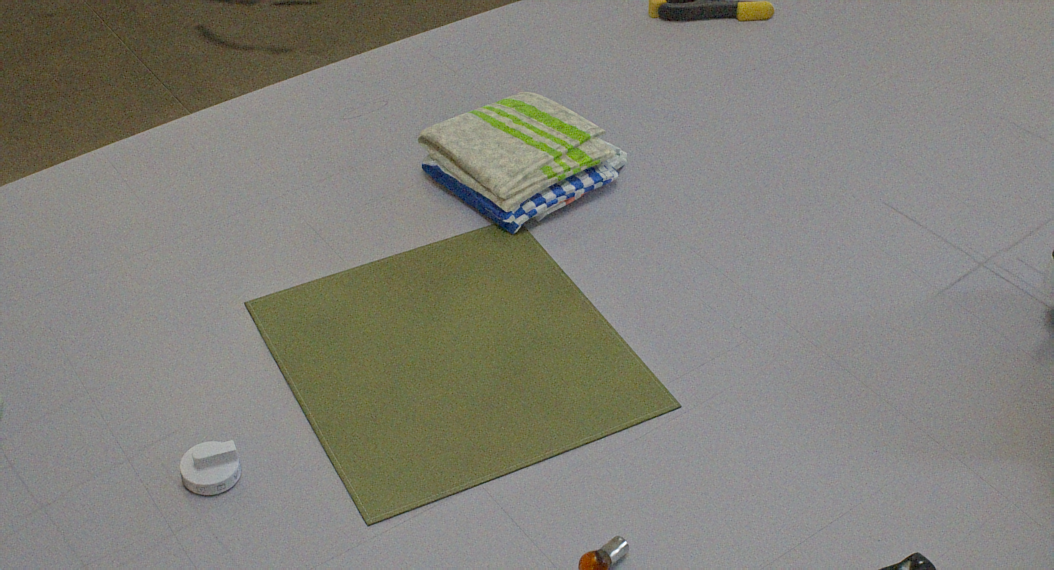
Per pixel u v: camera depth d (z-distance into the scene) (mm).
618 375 1149
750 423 1104
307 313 1219
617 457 1077
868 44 1619
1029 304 1219
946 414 1106
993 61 1590
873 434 1090
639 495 1044
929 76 1557
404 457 1076
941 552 987
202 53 3480
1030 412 1104
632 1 1707
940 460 1064
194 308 1231
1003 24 1671
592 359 1166
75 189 1390
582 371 1154
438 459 1074
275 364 1169
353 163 1416
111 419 1114
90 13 3702
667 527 1017
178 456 1080
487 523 1023
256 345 1189
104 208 1361
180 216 1347
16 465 1070
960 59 1592
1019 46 1624
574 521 1024
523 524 1022
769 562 987
